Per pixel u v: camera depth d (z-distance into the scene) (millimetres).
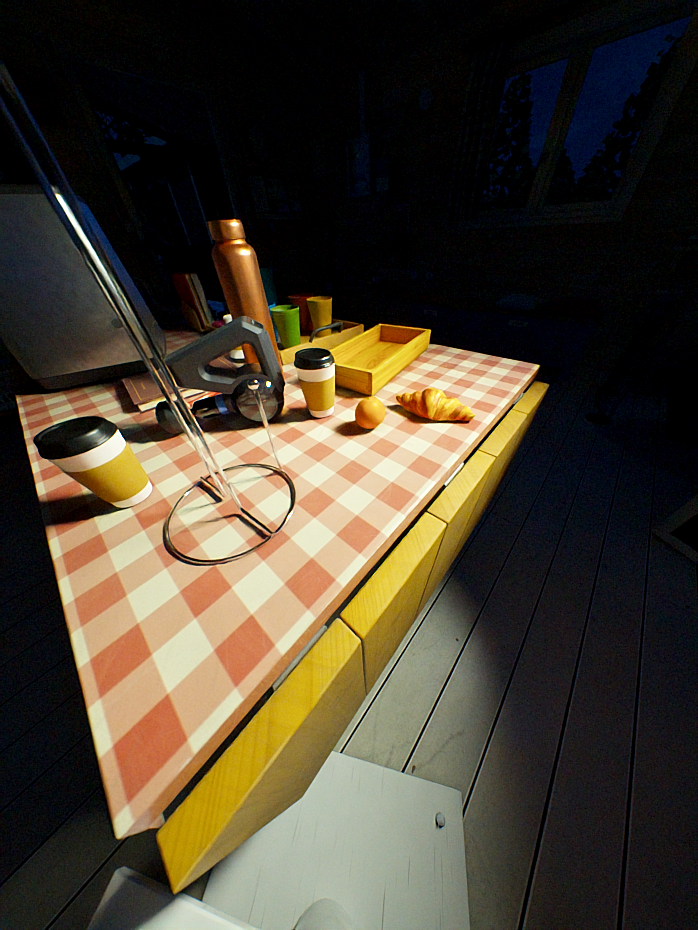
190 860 157
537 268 2216
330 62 2267
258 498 326
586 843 550
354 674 288
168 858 158
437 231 2547
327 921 445
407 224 2686
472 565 1012
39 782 646
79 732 710
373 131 2471
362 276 3323
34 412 528
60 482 365
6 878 549
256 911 503
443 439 401
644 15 1423
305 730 222
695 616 851
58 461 255
